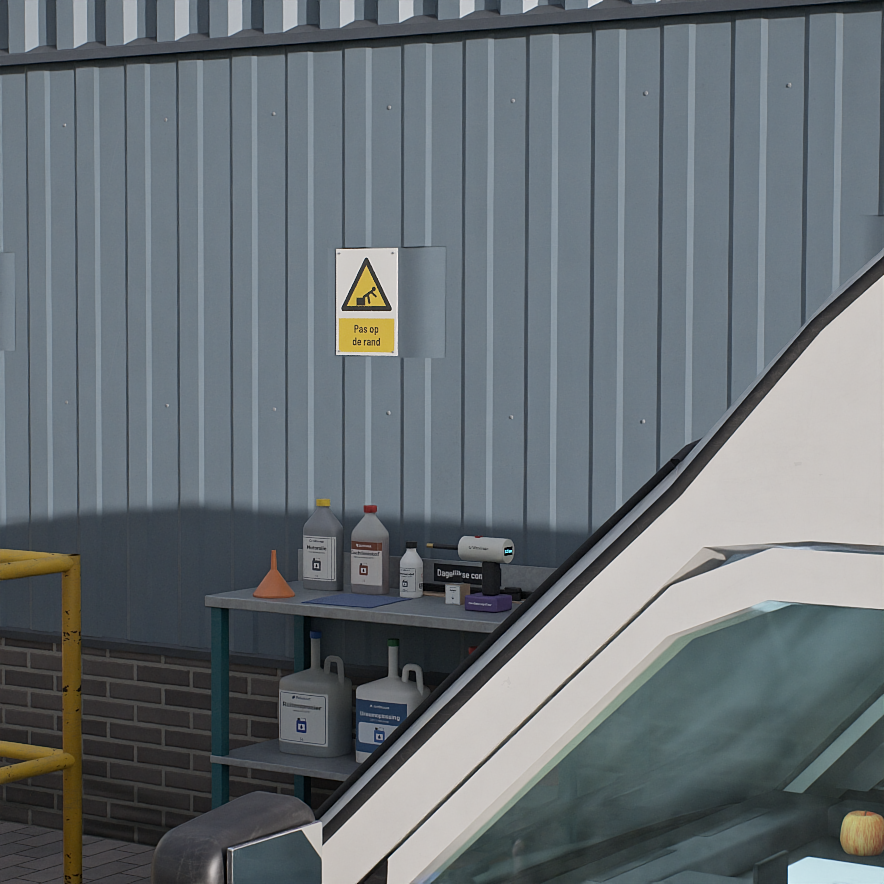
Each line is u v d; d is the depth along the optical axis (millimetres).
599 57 5999
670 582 2066
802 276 5719
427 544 6052
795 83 5705
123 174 6922
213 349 6765
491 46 6182
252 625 6729
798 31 5694
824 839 3900
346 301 6489
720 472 2046
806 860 3733
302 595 6258
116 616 7026
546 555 6164
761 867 2819
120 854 6904
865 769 4028
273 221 6619
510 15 6105
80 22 6963
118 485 6995
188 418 6823
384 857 2215
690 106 5863
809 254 5701
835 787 4060
